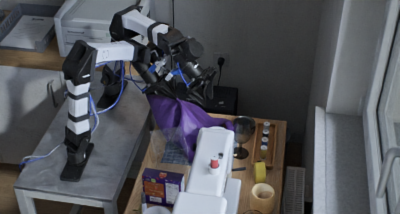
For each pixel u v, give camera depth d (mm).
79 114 1984
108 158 2132
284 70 3012
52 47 2757
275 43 2924
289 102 3131
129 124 2286
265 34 2902
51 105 2774
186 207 1541
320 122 1910
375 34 1748
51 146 2185
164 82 2129
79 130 2005
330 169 1735
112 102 2383
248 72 3058
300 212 2012
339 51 1804
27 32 2858
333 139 1843
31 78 2692
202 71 1997
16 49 2729
